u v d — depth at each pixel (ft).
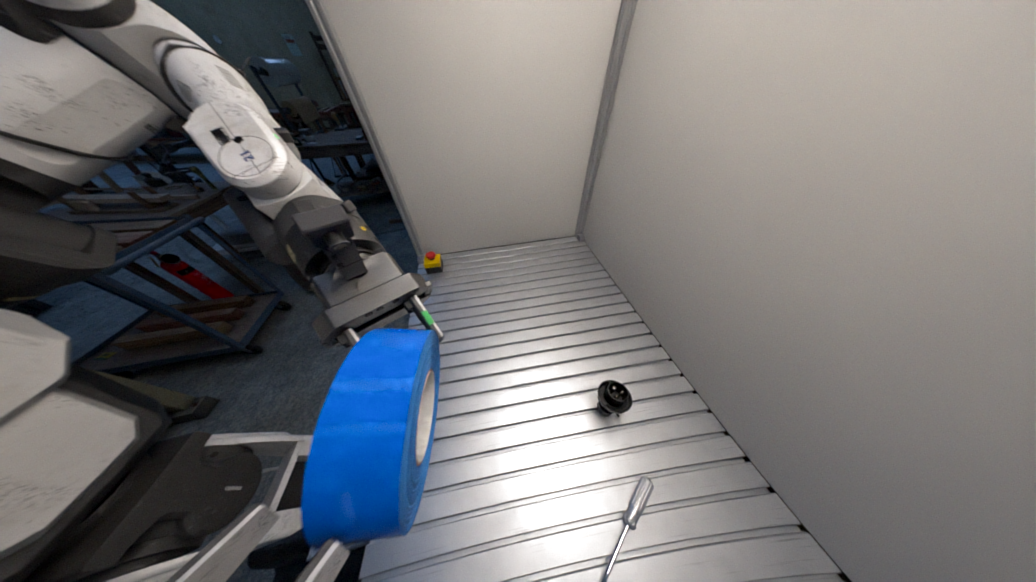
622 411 1.620
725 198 1.515
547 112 2.511
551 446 1.743
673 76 1.769
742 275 1.483
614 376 2.086
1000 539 0.971
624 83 2.269
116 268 3.700
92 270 1.056
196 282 6.370
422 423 0.801
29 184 0.985
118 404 1.021
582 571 1.342
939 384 0.973
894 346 1.032
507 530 1.460
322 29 1.883
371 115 2.318
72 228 1.090
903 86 0.959
